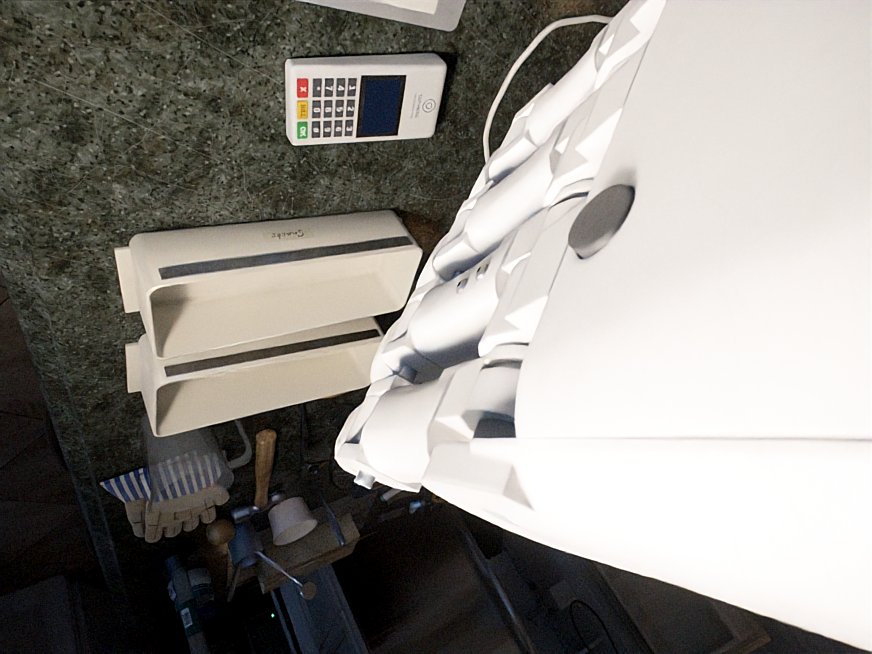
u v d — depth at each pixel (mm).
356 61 485
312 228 591
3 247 478
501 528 3312
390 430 72
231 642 4514
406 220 694
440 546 2637
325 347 684
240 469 943
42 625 2531
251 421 851
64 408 646
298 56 472
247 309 620
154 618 1242
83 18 377
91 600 2833
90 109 420
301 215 601
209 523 1024
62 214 468
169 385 683
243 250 538
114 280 541
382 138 545
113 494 786
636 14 61
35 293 517
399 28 500
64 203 462
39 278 501
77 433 683
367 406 90
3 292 1467
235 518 1015
